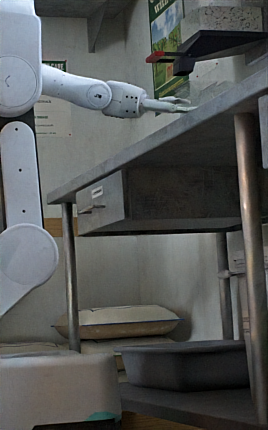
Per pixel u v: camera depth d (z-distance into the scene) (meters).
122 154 2.612
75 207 4.611
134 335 3.908
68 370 2.148
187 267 4.080
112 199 2.746
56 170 4.602
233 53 3.377
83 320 3.885
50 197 3.376
